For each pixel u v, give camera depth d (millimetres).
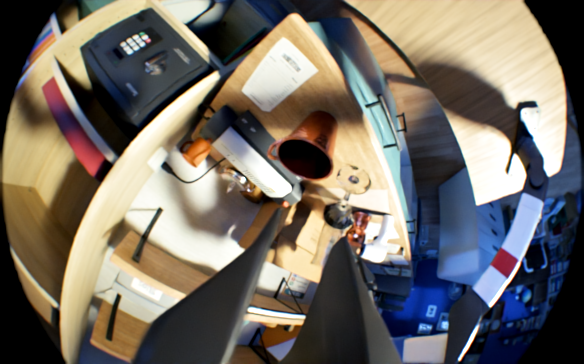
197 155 533
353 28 500
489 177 214
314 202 595
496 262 99
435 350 95
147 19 185
